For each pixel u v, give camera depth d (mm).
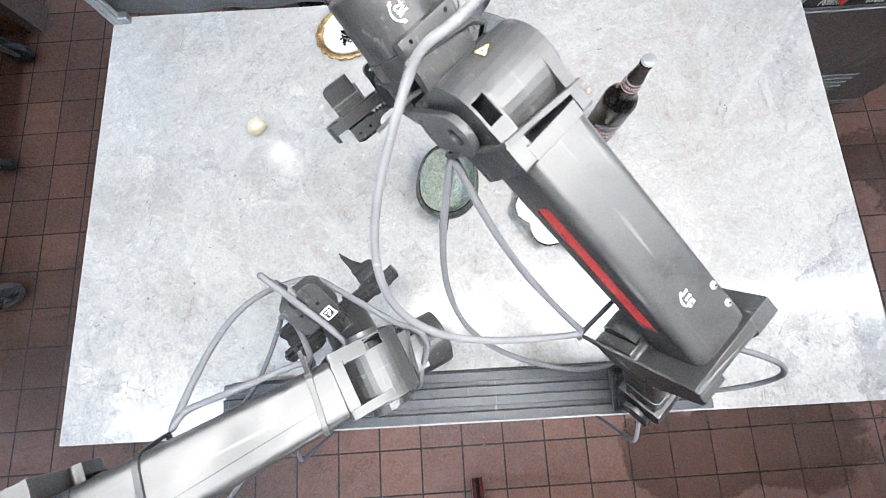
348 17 234
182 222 765
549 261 741
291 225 761
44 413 1470
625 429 1433
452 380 663
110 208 773
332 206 768
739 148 780
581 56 825
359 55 815
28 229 1610
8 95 1732
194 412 697
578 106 220
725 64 817
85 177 1652
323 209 767
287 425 301
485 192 769
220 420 287
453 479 1408
